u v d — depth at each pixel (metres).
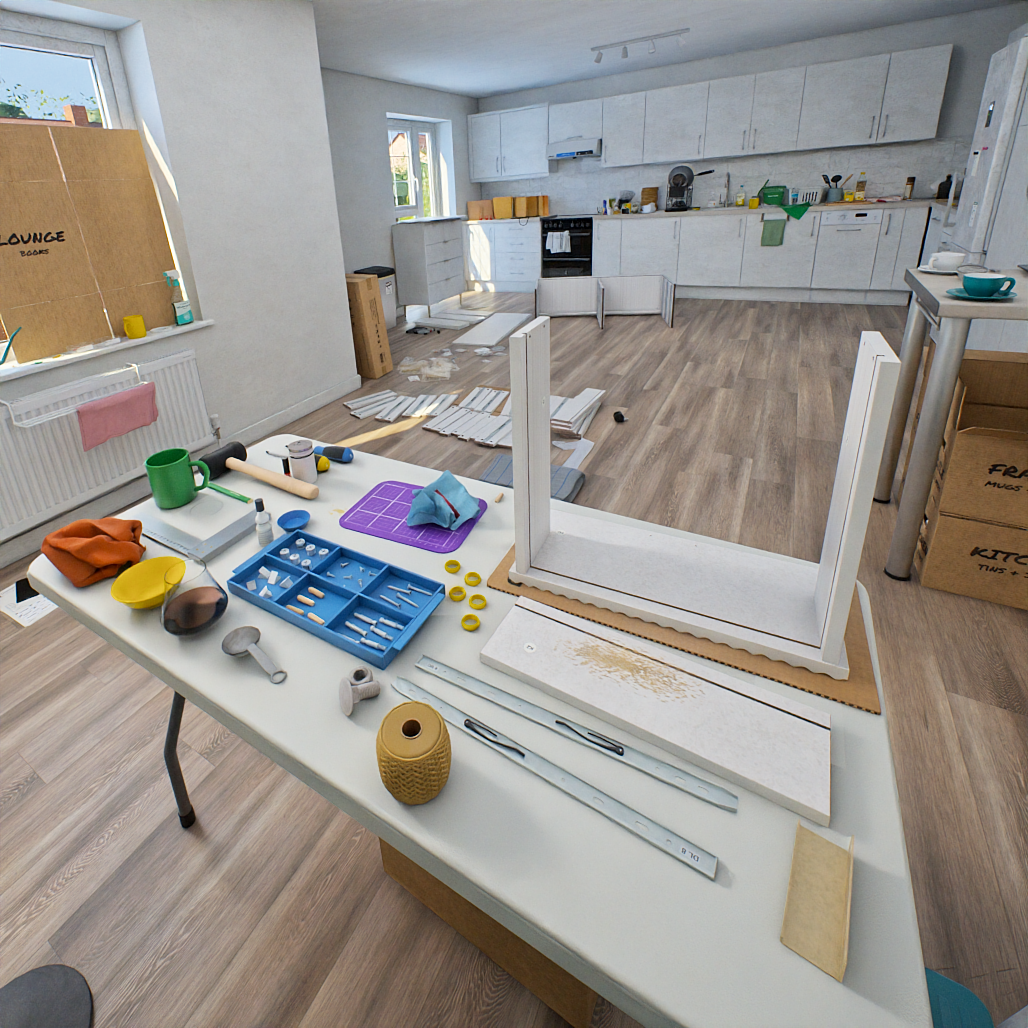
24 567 2.166
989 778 1.189
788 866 0.457
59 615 1.888
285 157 3.147
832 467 2.445
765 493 2.289
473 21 3.812
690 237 5.703
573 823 0.499
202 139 2.702
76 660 1.690
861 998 0.382
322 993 0.940
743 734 0.551
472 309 6.209
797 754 0.529
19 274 2.222
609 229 6.115
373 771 0.557
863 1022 0.371
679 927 0.425
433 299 5.878
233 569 0.885
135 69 2.512
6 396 2.130
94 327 2.466
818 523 2.073
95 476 2.360
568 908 0.441
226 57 2.762
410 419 3.312
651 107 5.768
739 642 0.657
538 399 0.763
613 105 5.956
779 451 2.617
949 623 1.588
